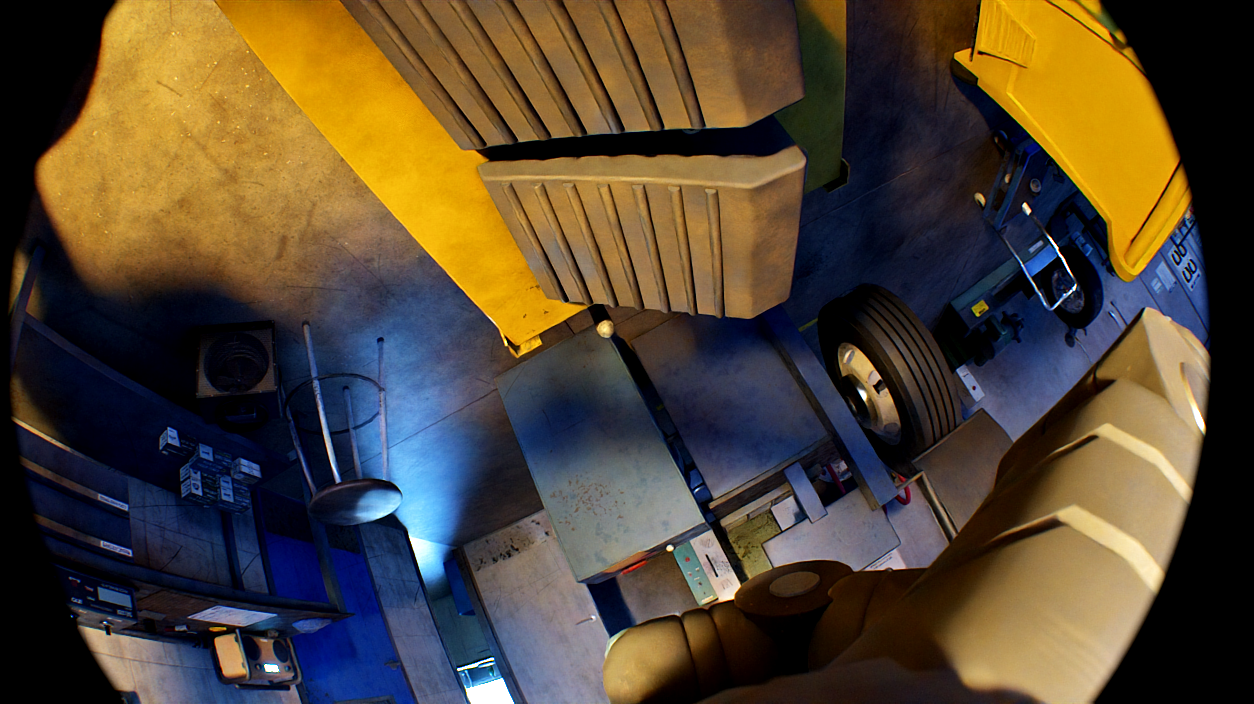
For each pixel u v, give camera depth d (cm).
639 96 31.8
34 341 85.8
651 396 344.2
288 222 139.2
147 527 150.3
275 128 113.9
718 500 226.2
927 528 528.9
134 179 97.3
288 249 146.6
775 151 39.4
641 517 210.3
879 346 218.1
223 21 82.4
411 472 297.1
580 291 57.2
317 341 183.8
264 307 158.8
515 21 27.3
